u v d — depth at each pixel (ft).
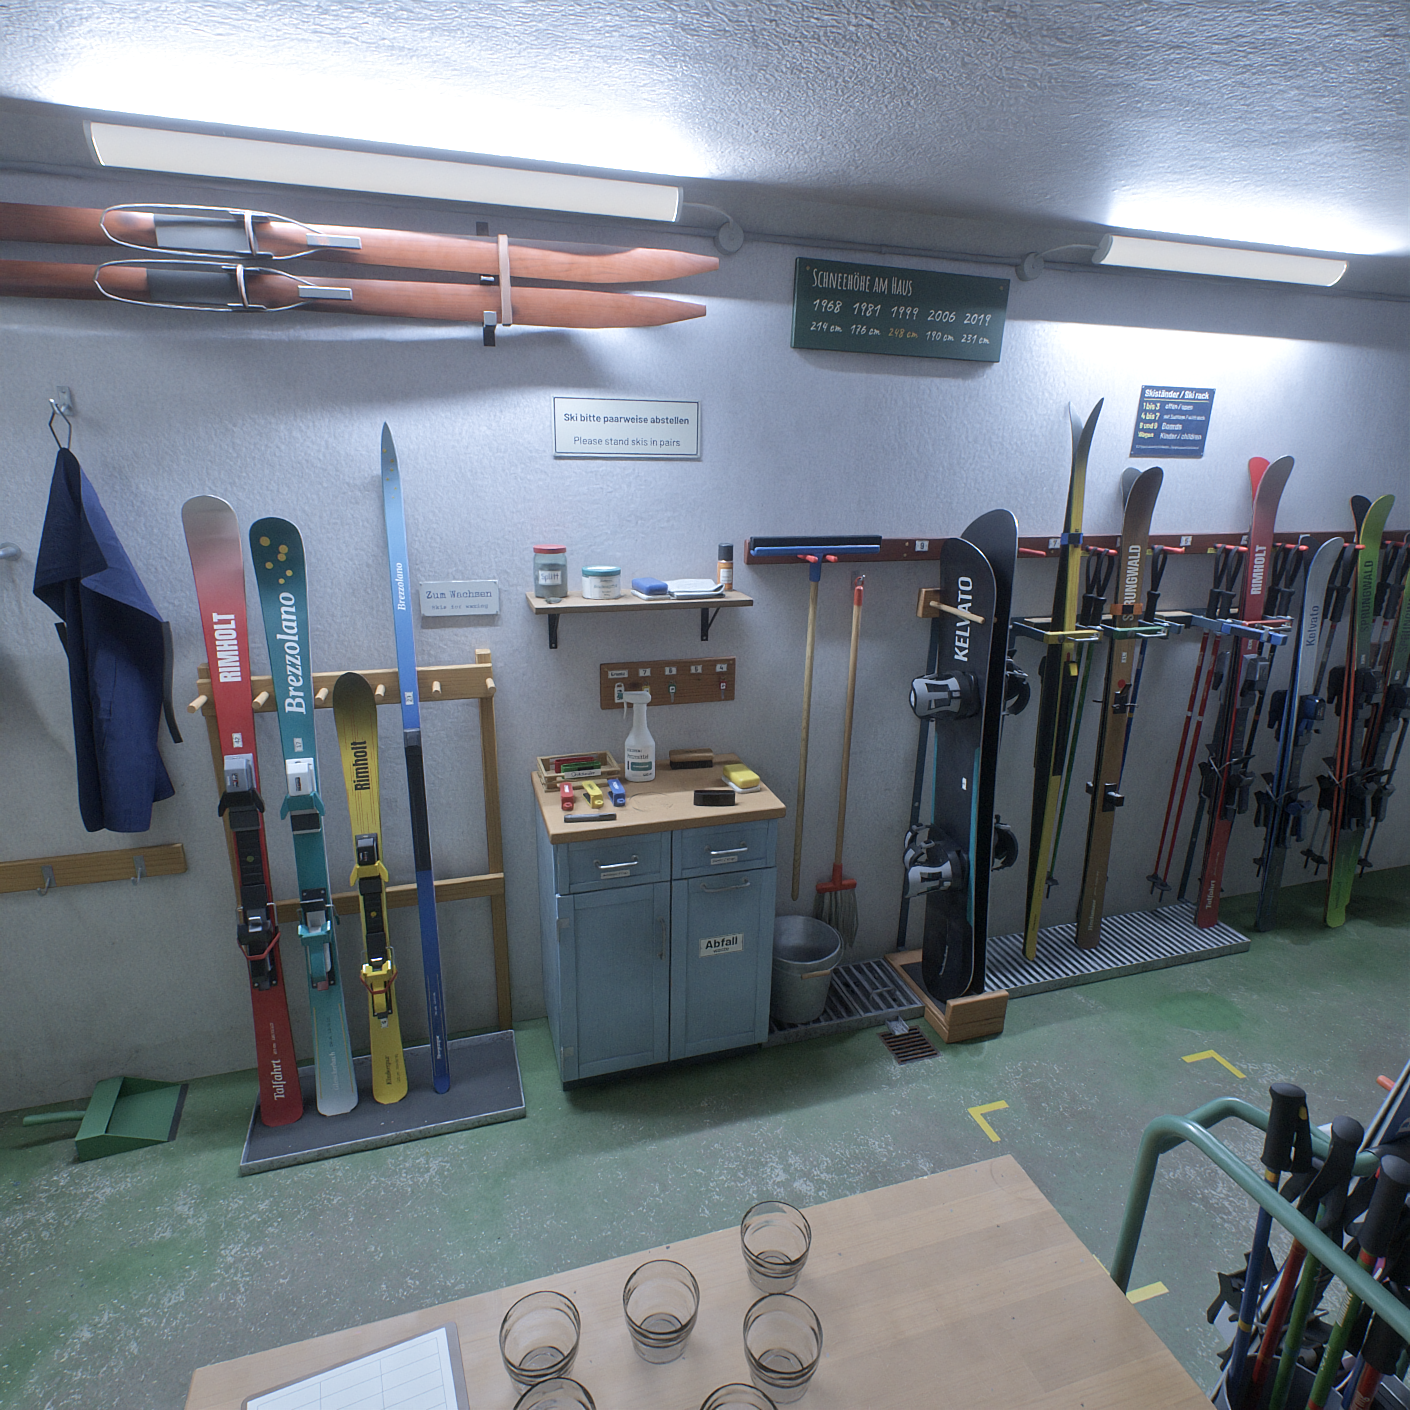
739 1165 7.186
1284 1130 3.395
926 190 6.652
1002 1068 8.368
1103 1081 8.228
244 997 7.911
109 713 6.494
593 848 7.050
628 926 7.401
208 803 7.291
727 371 7.496
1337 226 7.443
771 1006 8.761
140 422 6.324
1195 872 11.318
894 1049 8.609
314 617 7.094
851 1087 8.078
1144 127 5.226
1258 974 9.954
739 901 7.672
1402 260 8.714
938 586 8.803
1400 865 12.624
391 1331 3.333
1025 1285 3.573
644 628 7.986
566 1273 3.579
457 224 6.547
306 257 6.146
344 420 6.721
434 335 6.729
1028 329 8.232
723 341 7.408
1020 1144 7.468
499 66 4.563
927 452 8.307
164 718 6.985
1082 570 9.285
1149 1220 6.765
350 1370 3.179
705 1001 7.899
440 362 6.799
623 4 3.872
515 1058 8.326
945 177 6.312
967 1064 8.411
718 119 5.256
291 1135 7.340
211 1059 7.998
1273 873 10.670
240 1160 7.123
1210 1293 6.193
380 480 6.929
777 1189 6.966
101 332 6.093
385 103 5.122
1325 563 9.806
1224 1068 8.437
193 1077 7.999
